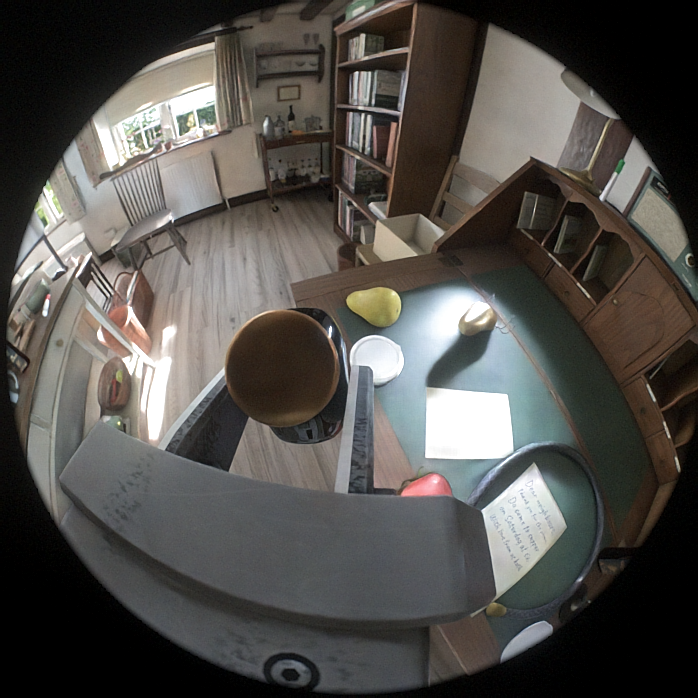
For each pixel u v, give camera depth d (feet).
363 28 1.716
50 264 3.749
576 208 1.319
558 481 0.859
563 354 1.320
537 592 0.522
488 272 1.719
